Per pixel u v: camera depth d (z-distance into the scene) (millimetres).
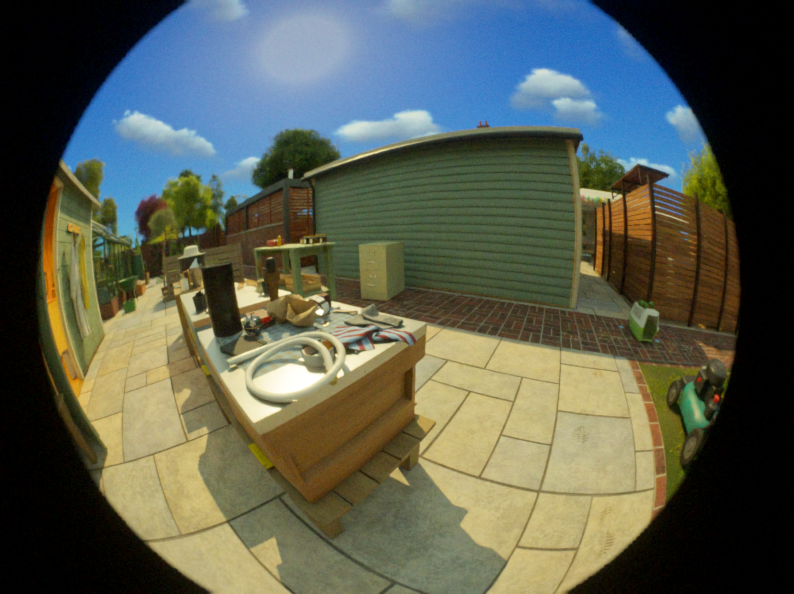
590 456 564
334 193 4546
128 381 916
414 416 754
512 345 1785
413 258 3785
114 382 797
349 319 671
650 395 668
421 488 681
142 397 845
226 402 743
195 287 1662
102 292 2004
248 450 797
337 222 4655
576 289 2357
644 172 1546
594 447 600
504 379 1354
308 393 340
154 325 2138
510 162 2534
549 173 2261
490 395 1224
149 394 912
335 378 391
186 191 23012
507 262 2917
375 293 3205
